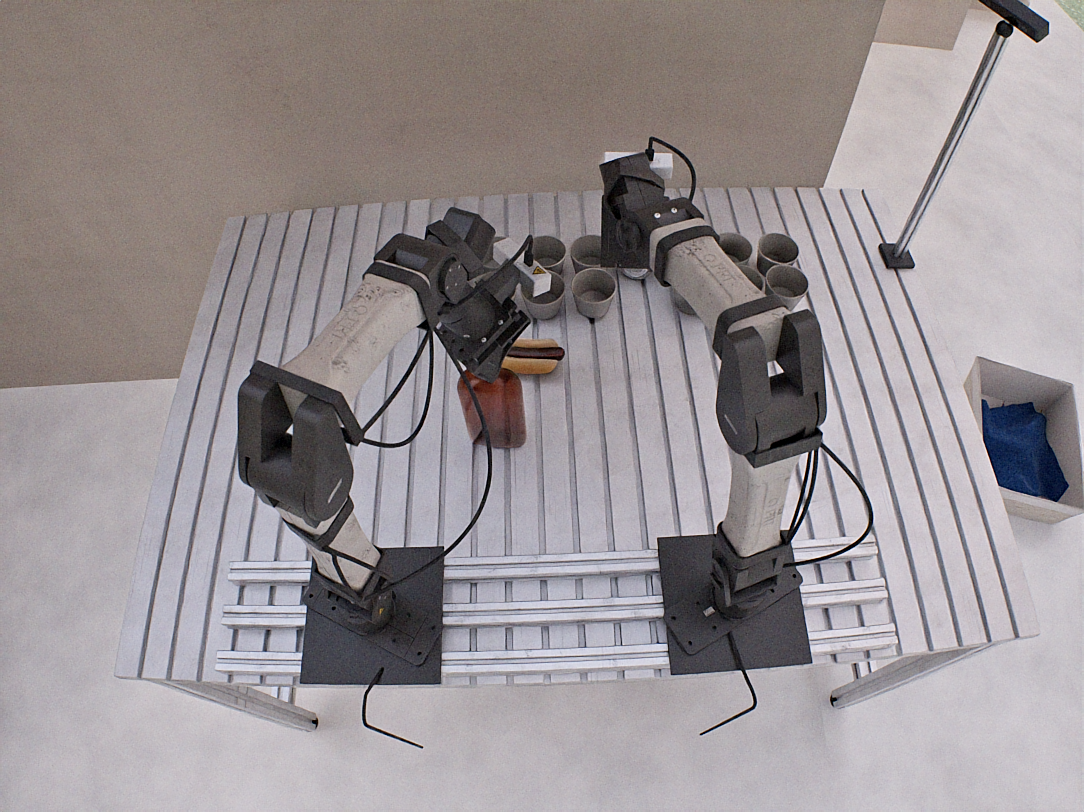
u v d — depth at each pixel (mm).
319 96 1346
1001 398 2064
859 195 1382
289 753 1643
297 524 675
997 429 1984
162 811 1561
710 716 1658
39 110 1294
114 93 1287
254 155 1469
